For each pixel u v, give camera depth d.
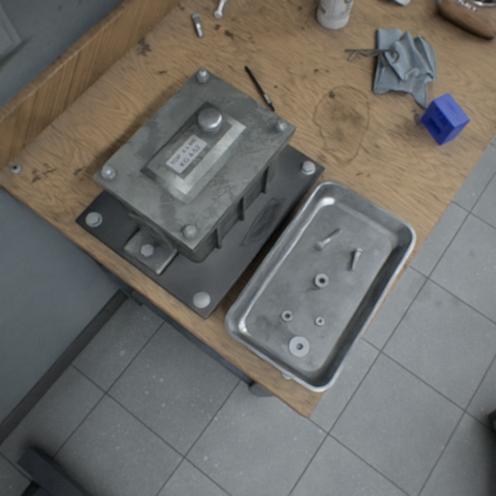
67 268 1.031
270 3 0.751
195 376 1.399
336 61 0.718
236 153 0.519
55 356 1.282
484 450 1.362
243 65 0.709
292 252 0.599
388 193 0.647
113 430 1.341
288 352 0.557
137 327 1.440
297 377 0.522
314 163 0.646
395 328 1.472
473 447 1.364
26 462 1.196
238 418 1.365
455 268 1.544
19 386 1.201
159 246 0.583
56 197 0.626
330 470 1.329
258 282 0.573
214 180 0.507
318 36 0.732
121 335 1.430
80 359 1.402
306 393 0.555
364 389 1.405
